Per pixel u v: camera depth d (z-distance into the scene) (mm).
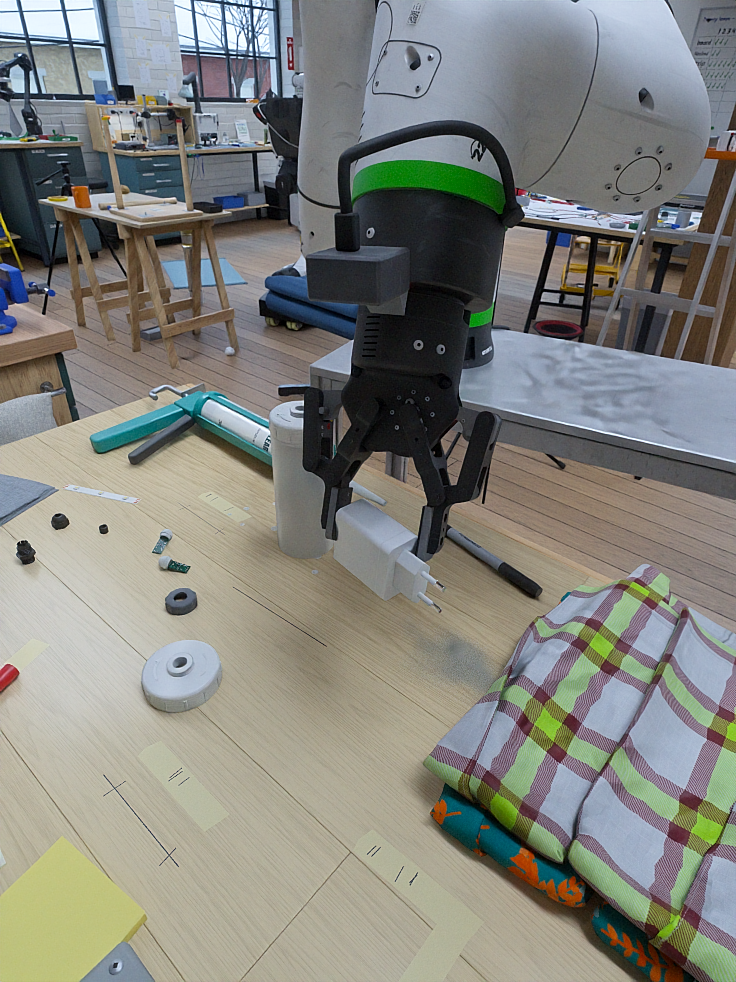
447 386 395
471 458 389
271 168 7288
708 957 313
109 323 3699
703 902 342
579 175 406
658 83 378
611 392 928
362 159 378
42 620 549
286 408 580
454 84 345
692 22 5065
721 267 2843
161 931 350
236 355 3571
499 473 2525
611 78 369
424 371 382
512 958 344
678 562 2066
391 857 386
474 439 388
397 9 356
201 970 336
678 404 896
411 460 2597
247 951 343
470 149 352
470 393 913
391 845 392
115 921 347
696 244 2872
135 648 524
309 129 790
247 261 5515
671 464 798
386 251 316
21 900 355
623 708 459
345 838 395
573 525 2230
